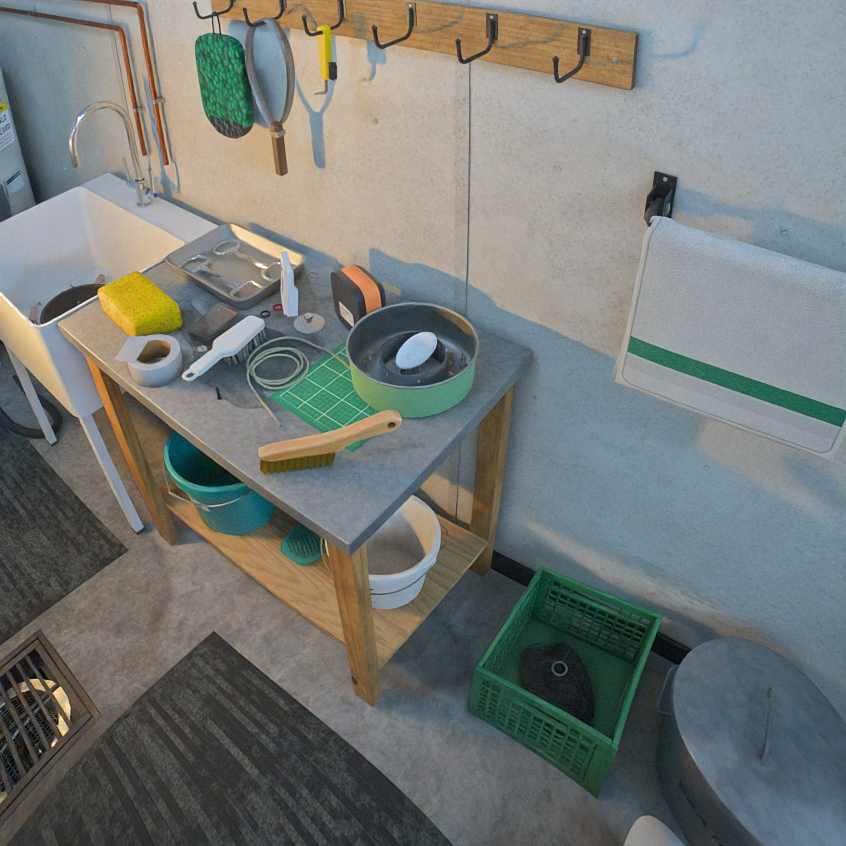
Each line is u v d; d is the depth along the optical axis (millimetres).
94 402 1701
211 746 1330
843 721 1078
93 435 1735
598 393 1305
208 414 1262
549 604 1542
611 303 1209
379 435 1200
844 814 981
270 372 1367
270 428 1226
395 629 1443
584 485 1425
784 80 866
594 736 1112
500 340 1415
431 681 1469
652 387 1067
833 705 1180
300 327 1483
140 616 1654
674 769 1140
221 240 1830
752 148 936
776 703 1089
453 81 1258
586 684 1391
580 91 1098
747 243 992
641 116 1042
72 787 1267
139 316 1435
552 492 1502
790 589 1143
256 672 1504
